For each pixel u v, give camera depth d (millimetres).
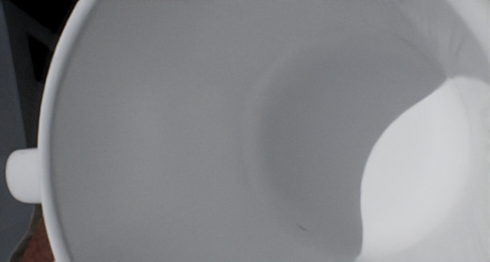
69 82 69
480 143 77
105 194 80
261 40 108
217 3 79
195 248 95
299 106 130
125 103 83
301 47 123
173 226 94
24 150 87
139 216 87
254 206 127
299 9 94
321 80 126
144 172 91
